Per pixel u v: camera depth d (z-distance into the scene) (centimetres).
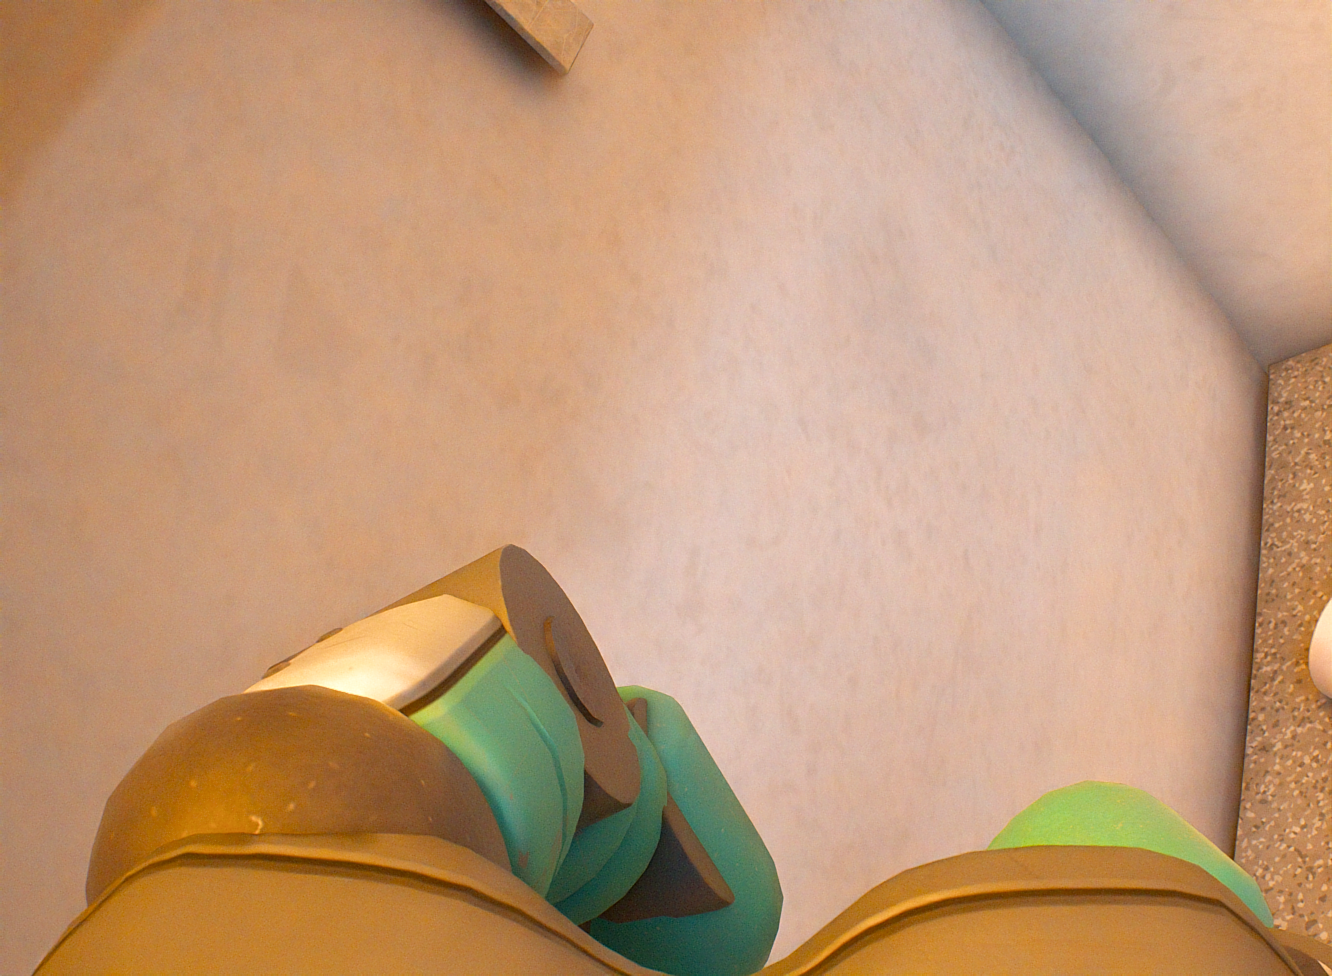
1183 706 61.8
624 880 13.4
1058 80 67.3
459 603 11.5
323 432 35.6
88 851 28.9
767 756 43.5
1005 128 63.4
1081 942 7.2
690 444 44.5
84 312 31.8
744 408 46.6
